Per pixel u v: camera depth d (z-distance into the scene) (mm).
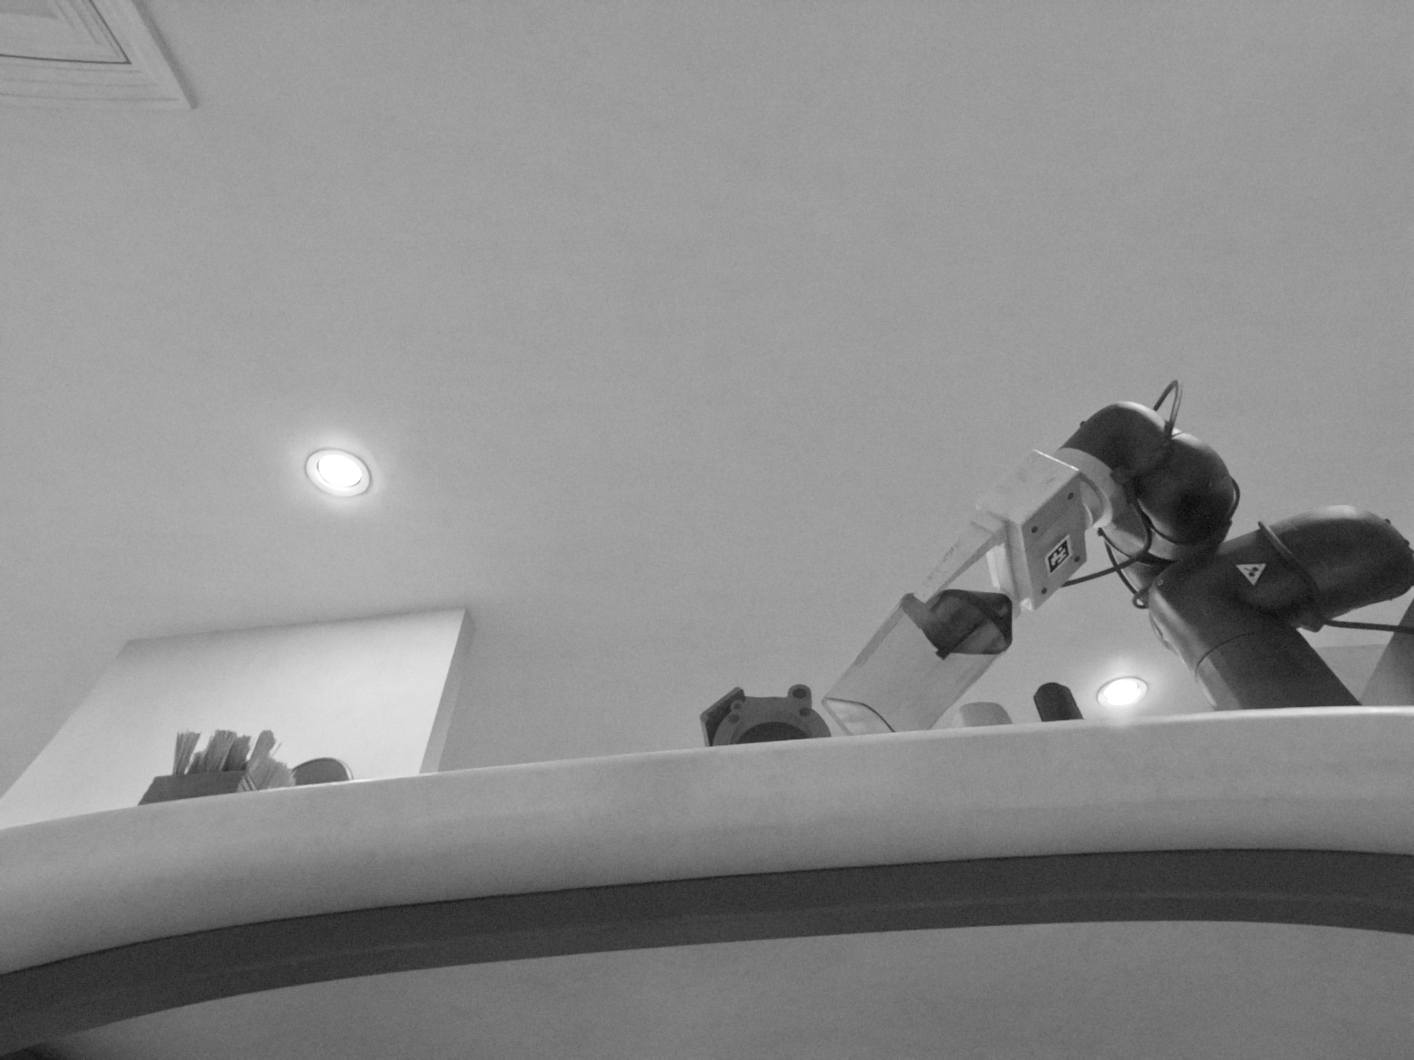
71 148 2251
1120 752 419
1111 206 2377
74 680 3439
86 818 457
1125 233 2424
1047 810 413
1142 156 2300
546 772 442
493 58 2117
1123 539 887
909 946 494
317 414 2723
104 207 2332
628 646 3419
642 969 505
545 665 3475
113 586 3147
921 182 2320
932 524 3060
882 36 2107
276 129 2211
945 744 431
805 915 427
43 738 3637
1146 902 421
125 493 2897
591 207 2338
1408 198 2411
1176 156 2304
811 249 2424
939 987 526
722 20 2077
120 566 3091
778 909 428
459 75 2139
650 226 2373
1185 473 746
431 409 2719
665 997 527
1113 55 2154
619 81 2152
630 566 3153
